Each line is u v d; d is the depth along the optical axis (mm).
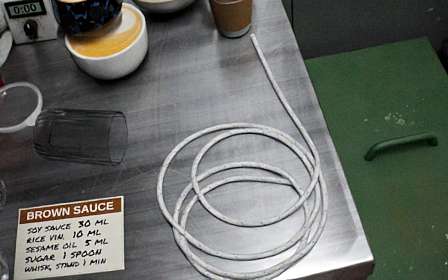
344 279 665
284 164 724
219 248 669
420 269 904
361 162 1026
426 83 1112
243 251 664
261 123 763
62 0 725
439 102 1084
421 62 1143
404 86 1113
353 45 1213
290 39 843
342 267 644
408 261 914
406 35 1217
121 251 675
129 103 802
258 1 894
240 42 848
